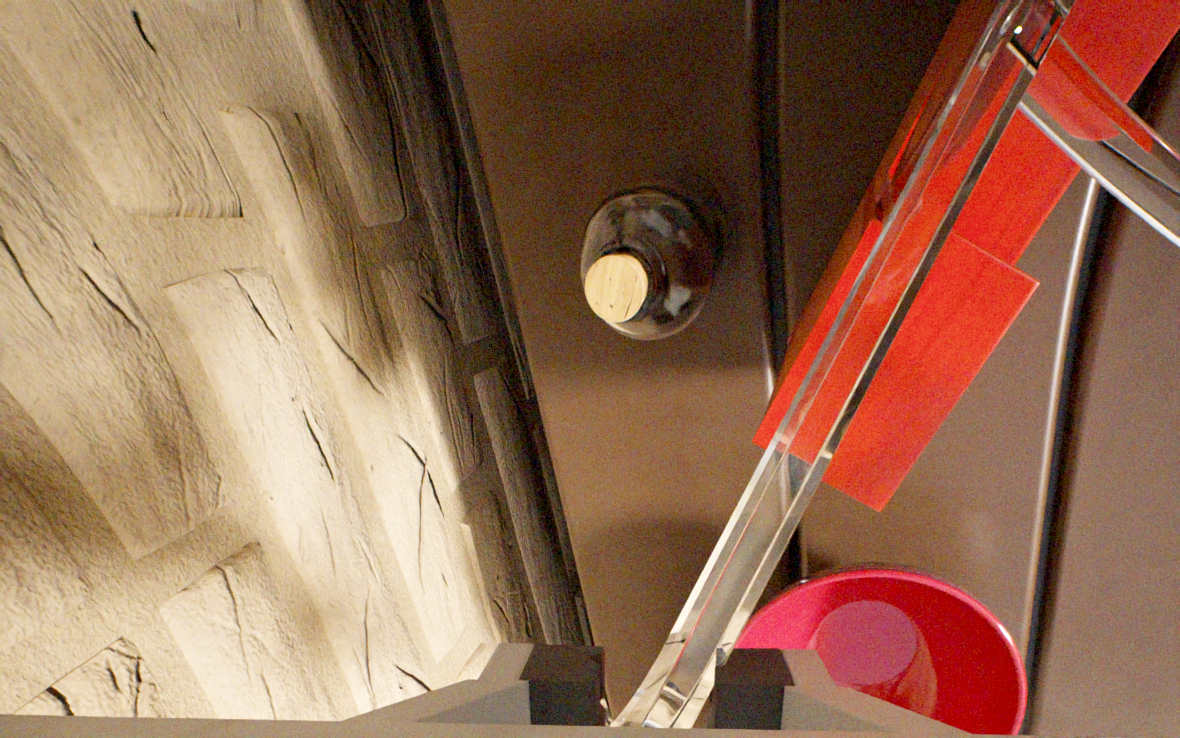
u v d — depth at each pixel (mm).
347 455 327
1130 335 271
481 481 439
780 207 272
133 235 238
